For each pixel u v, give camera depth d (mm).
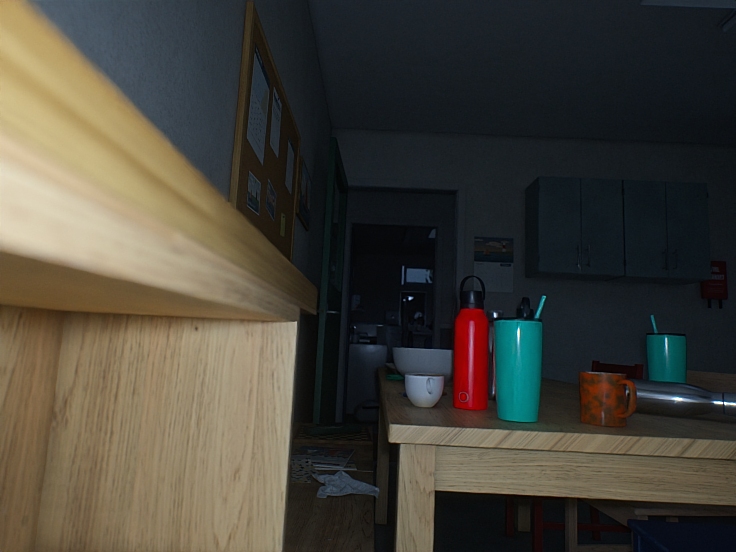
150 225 206
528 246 3679
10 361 525
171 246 226
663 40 2617
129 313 593
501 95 3266
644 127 3629
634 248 3441
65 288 260
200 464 589
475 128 3778
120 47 733
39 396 574
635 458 818
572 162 3853
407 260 9244
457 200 3824
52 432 595
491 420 878
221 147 1219
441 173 3845
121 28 733
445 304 4926
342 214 3653
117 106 176
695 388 1047
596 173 3840
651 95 3177
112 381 603
